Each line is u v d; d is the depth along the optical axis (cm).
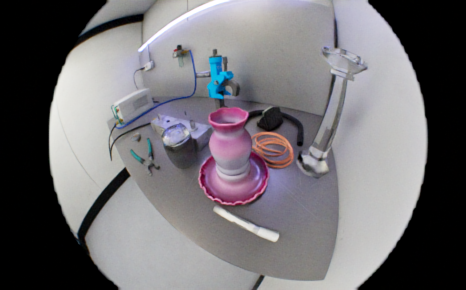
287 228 17.6
